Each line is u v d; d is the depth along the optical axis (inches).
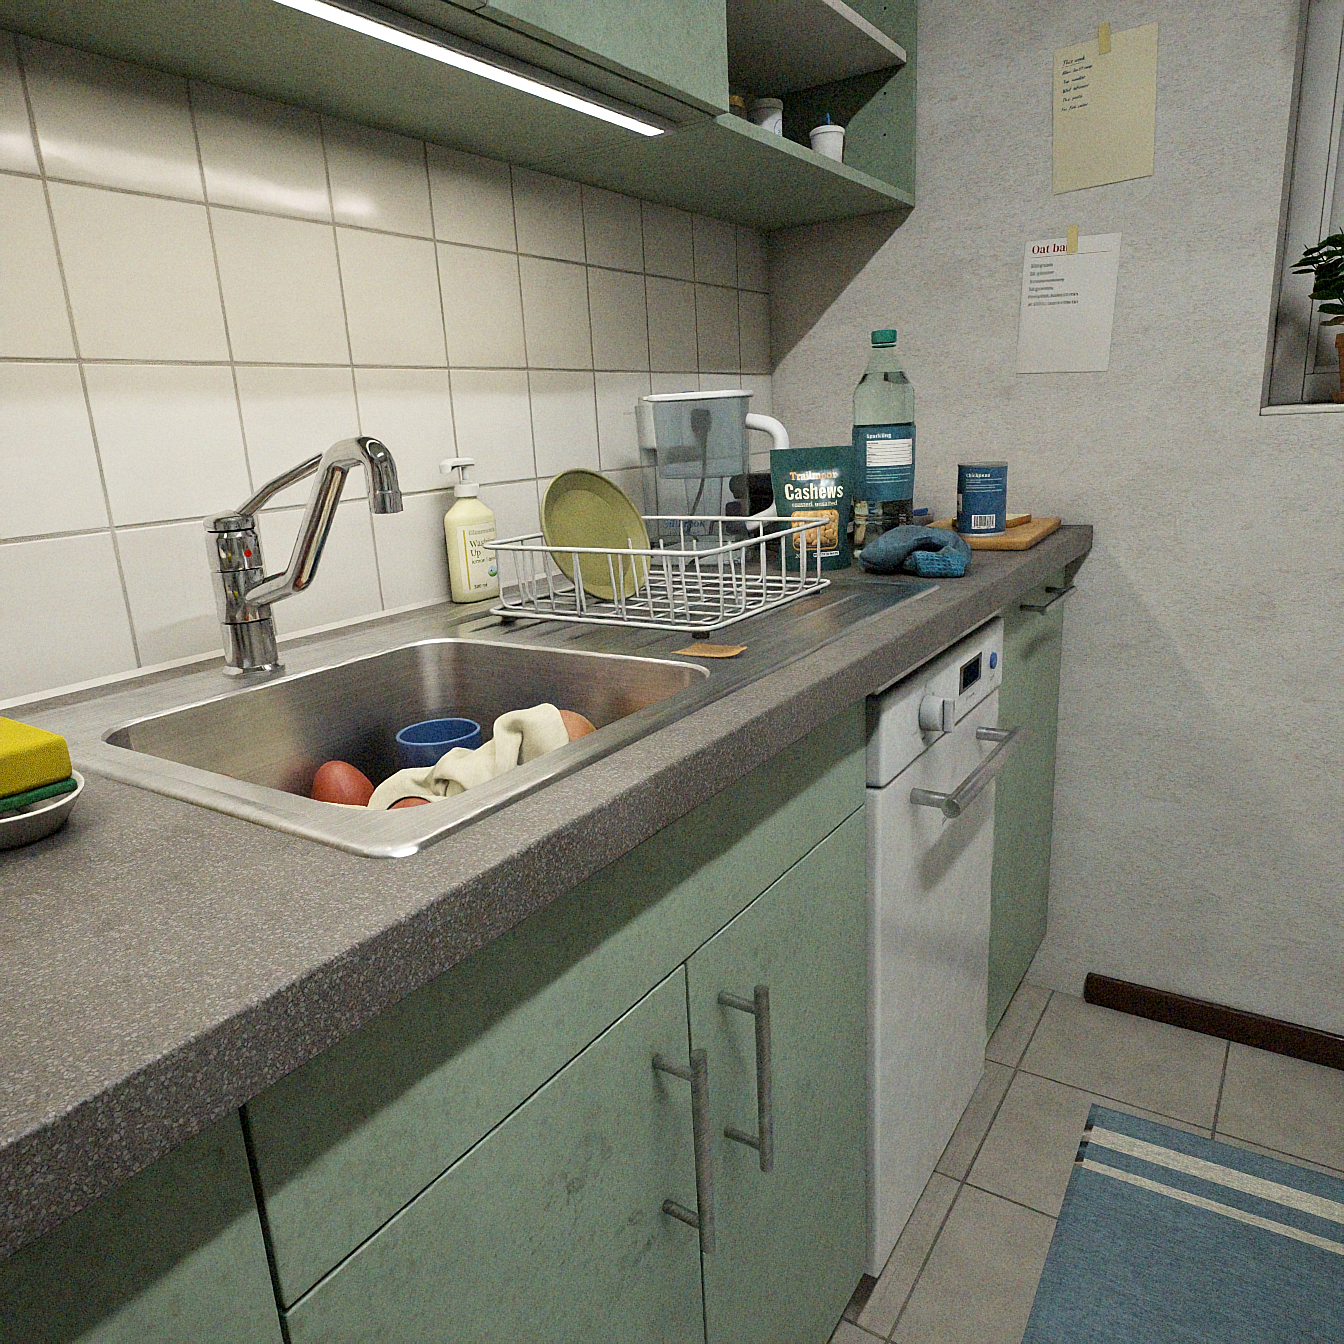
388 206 44.23
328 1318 18.67
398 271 45.05
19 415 32.67
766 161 52.48
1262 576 60.39
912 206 66.27
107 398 34.96
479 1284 22.32
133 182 34.96
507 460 52.25
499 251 50.23
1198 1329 46.79
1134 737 66.94
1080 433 64.24
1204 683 63.68
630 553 38.16
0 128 31.40
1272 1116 60.49
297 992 15.44
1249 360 58.10
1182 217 58.25
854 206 65.23
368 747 37.90
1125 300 60.95
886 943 42.02
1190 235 58.25
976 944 54.78
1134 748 67.11
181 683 34.72
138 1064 13.45
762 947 32.93
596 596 43.14
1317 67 59.13
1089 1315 47.81
